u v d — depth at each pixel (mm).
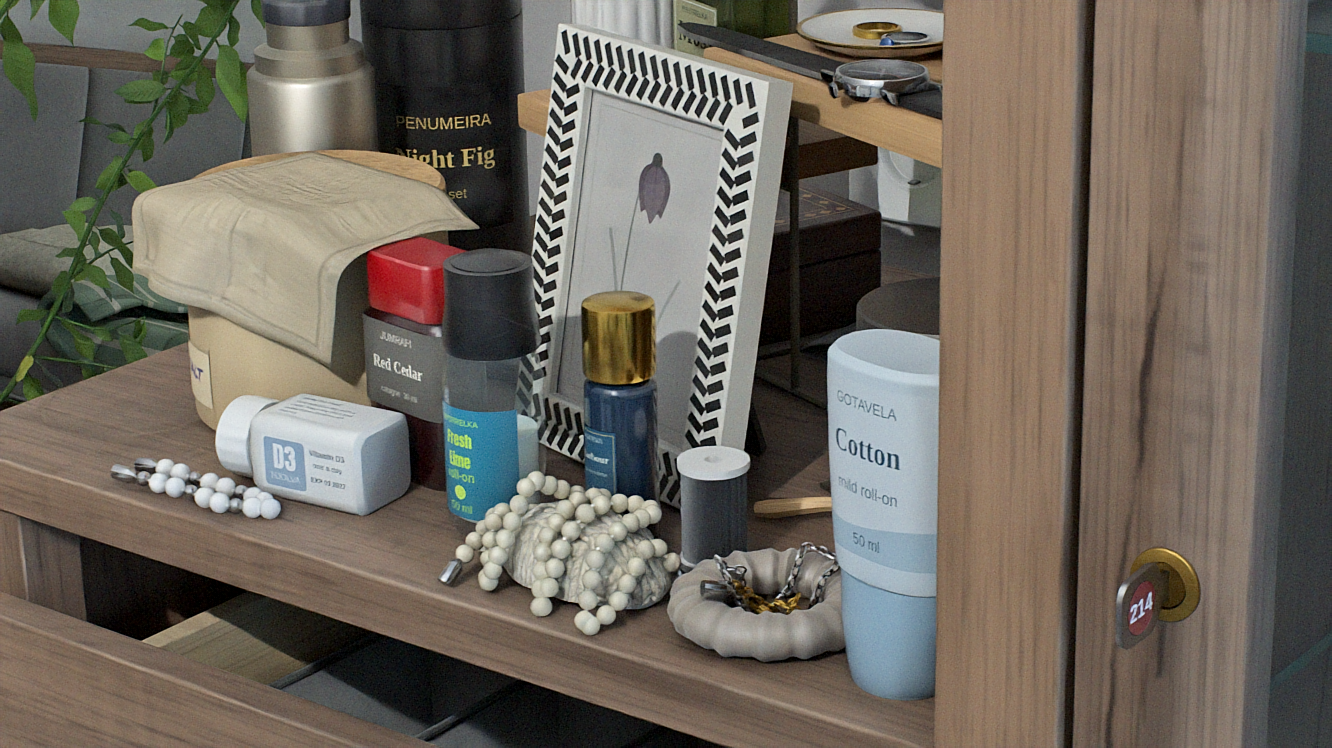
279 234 1148
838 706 960
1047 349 842
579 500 1044
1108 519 849
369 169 1229
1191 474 827
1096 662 866
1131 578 824
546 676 1028
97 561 1288
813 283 1312
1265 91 778
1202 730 850
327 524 1118
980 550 877
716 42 1161
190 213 1176
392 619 1070
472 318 1071
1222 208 796
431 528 1112
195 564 1132
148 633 1323
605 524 1042
